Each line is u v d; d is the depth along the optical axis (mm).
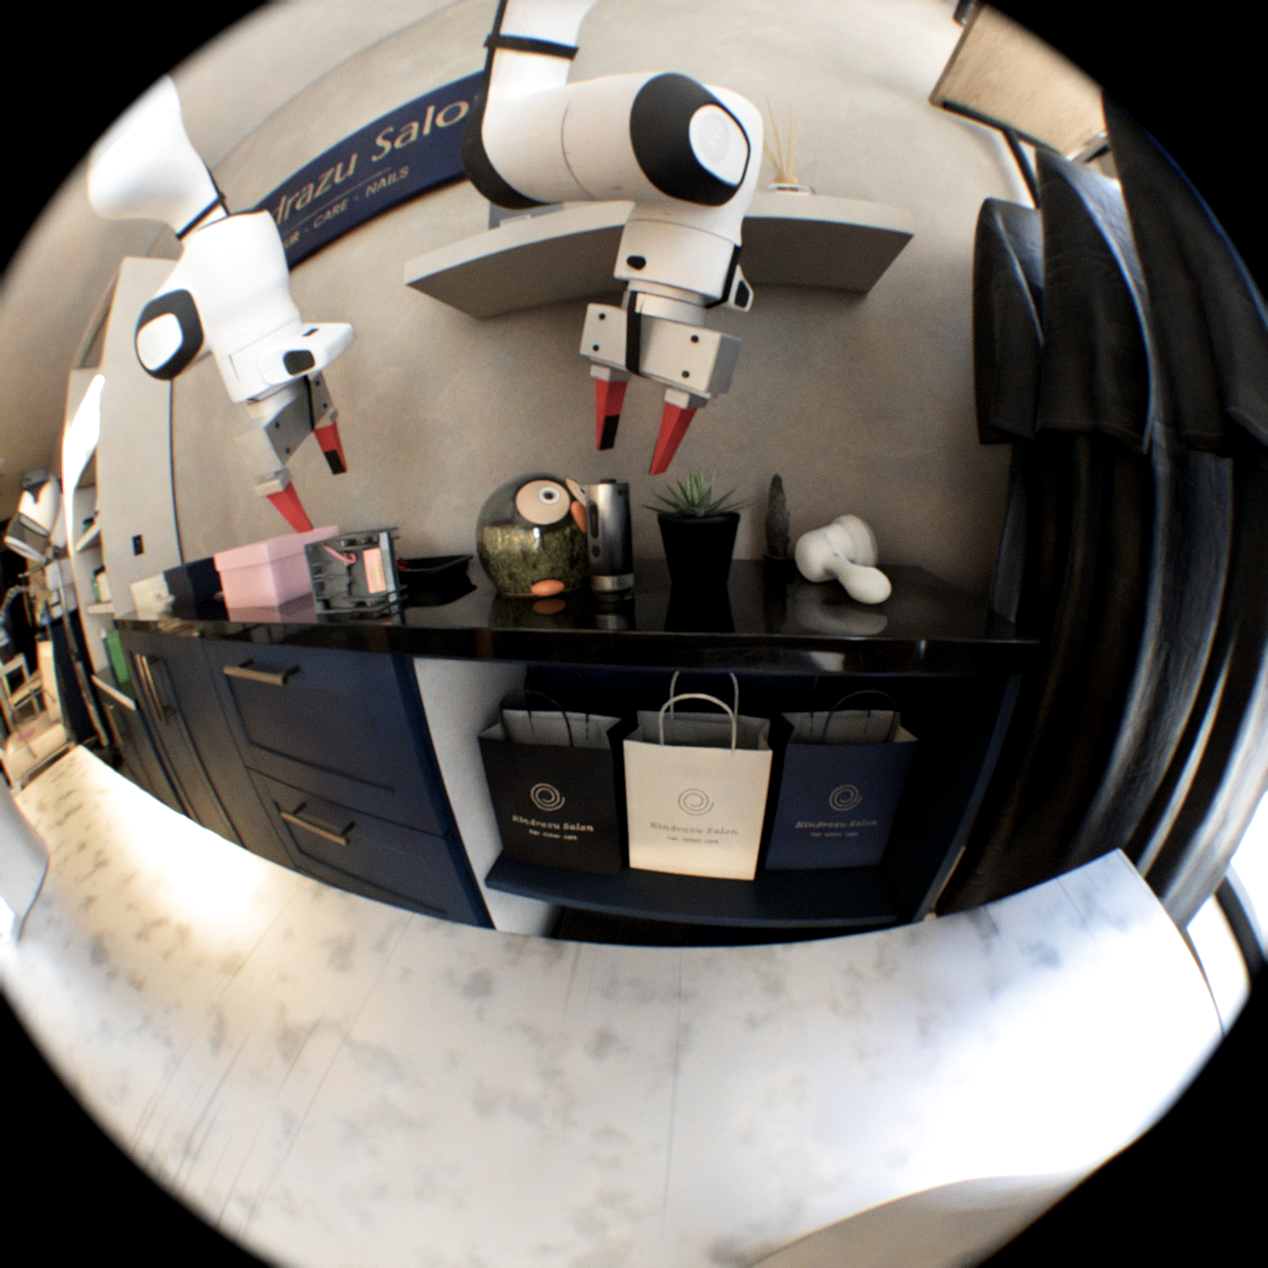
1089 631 279
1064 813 316
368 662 447
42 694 1983
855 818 528
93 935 70
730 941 818
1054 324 211
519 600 466
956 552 558
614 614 401
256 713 562
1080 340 189
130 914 101
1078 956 85
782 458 580
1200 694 106
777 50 274
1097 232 107
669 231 223
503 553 452
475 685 591
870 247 335
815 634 328
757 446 583
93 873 107
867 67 242
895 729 564
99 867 114
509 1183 57
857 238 322
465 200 513
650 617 387
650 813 570
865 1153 55
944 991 104
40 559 879
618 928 761
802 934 804
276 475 311
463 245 380
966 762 371
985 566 551
